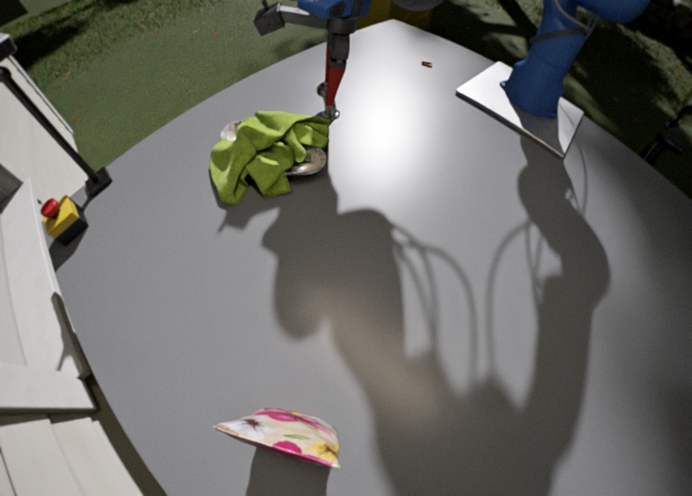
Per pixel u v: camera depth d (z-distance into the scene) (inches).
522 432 12.45
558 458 11.58
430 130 22.92
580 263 17.29
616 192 20.85
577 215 19.31
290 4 125.16
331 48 17.08
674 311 15.33
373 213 18.77
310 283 16.48
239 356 14.43
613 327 15.01
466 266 17.11
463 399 13.49
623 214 19.64
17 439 9.83
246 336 14.96
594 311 15.60
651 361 13.71
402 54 29.71
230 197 18.56
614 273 16.92
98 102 84.99
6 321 17.36
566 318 15.44
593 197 20.34
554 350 14.53
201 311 15.50
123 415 12.37
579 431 12.16
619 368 13.70
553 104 23.26
